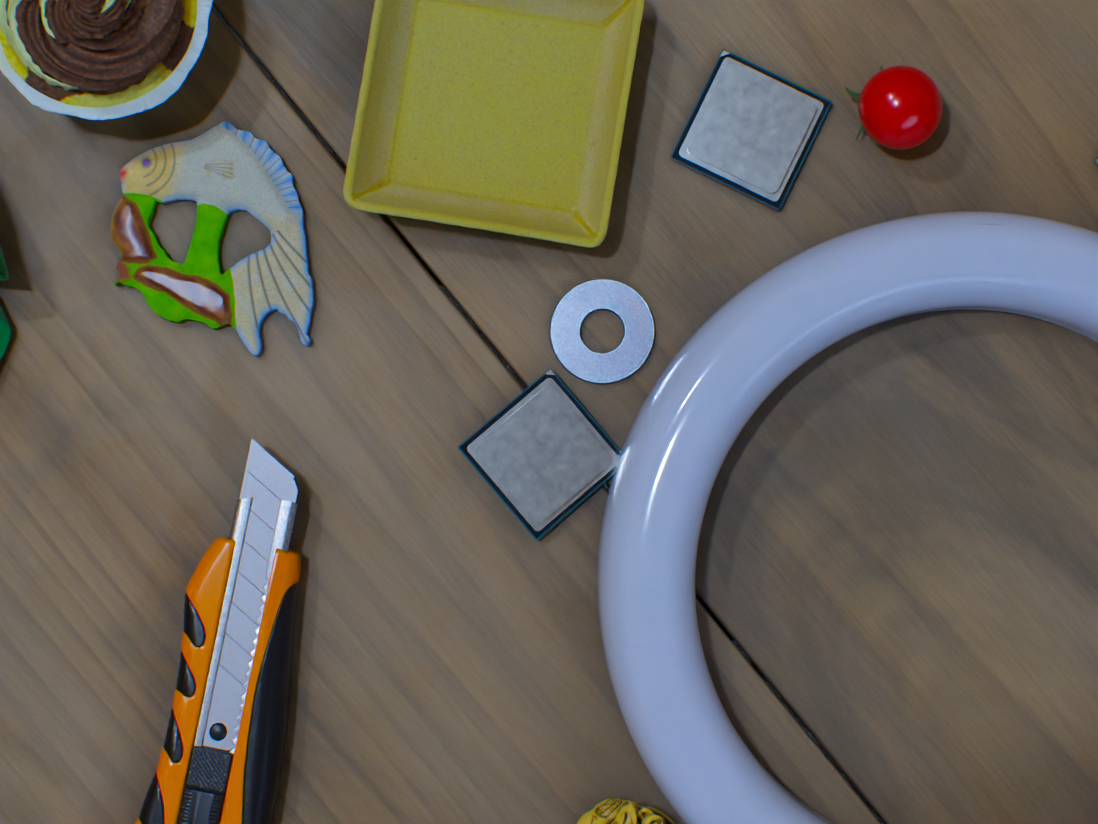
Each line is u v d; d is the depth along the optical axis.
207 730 0.703
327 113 0.723
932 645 0.716
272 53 0.724
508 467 0.709
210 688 0.703
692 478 0.689
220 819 0.702
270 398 0.720
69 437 0.720
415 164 0.717
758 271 0.720
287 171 0.718
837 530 0.717
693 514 0.691
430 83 0.718
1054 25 0.722
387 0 0.706
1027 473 0.717
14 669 0.718
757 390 0.692
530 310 0.720
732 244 0.720
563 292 0.720
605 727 0.716
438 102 0.718
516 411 0.710
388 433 0.719
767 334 0.689
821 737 0.715
